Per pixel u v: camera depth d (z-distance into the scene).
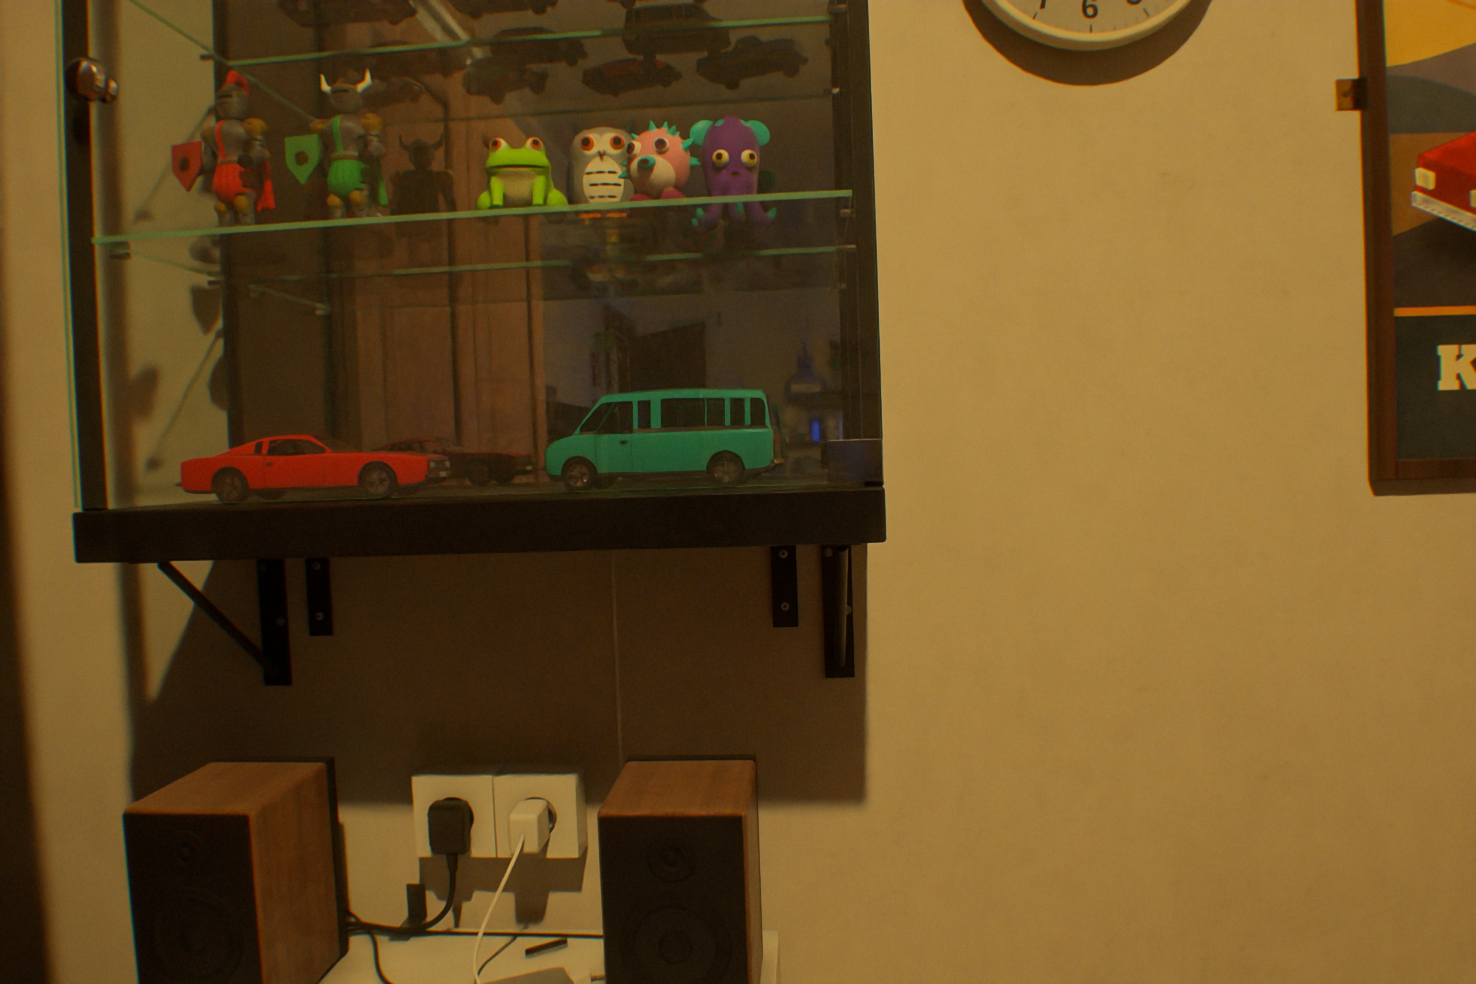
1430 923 0.938
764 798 0.978
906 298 0.946
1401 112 0.898
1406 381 0.909
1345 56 0.906
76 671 1.023
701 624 0.974
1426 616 0.925
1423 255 0.902
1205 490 0.935
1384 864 0.939
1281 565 0.933
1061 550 0.947
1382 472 0.905
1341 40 0.906
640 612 0.978
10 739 1.032
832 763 0.972
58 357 1.008
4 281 1.008
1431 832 0.934
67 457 1.012
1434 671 0.927
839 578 0.819
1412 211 0.901
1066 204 0.931
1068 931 0.963
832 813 0.974
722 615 0.972
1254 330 0.924
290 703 1.007
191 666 1.013
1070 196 0.930
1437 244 0.901
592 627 0.982
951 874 0.969
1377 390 0.902
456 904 1.005
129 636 1.017
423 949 0.939
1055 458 0.943
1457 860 0.934
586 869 0.994
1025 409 0.943
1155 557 0.941
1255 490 0.931
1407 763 0.933
